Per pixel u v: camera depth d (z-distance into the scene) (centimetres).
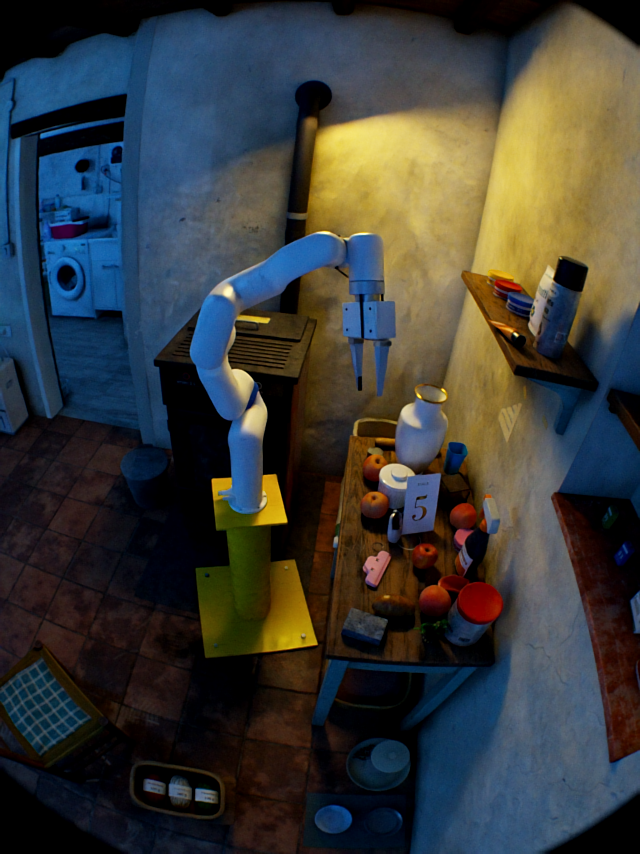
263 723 135.9
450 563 115.9
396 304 194.3
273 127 152.0
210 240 183.2
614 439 76.6
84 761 102.7
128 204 173.1
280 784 114.7
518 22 96.3
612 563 69.4
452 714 110.1
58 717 92.8
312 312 200.3
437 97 137.9
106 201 371.2
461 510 123.1
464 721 99.5
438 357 207.0
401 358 209.4
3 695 90.3
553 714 60.4
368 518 127.2
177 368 146.3
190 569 190.6
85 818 80.6
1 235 187.5
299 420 179.6
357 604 103.1
